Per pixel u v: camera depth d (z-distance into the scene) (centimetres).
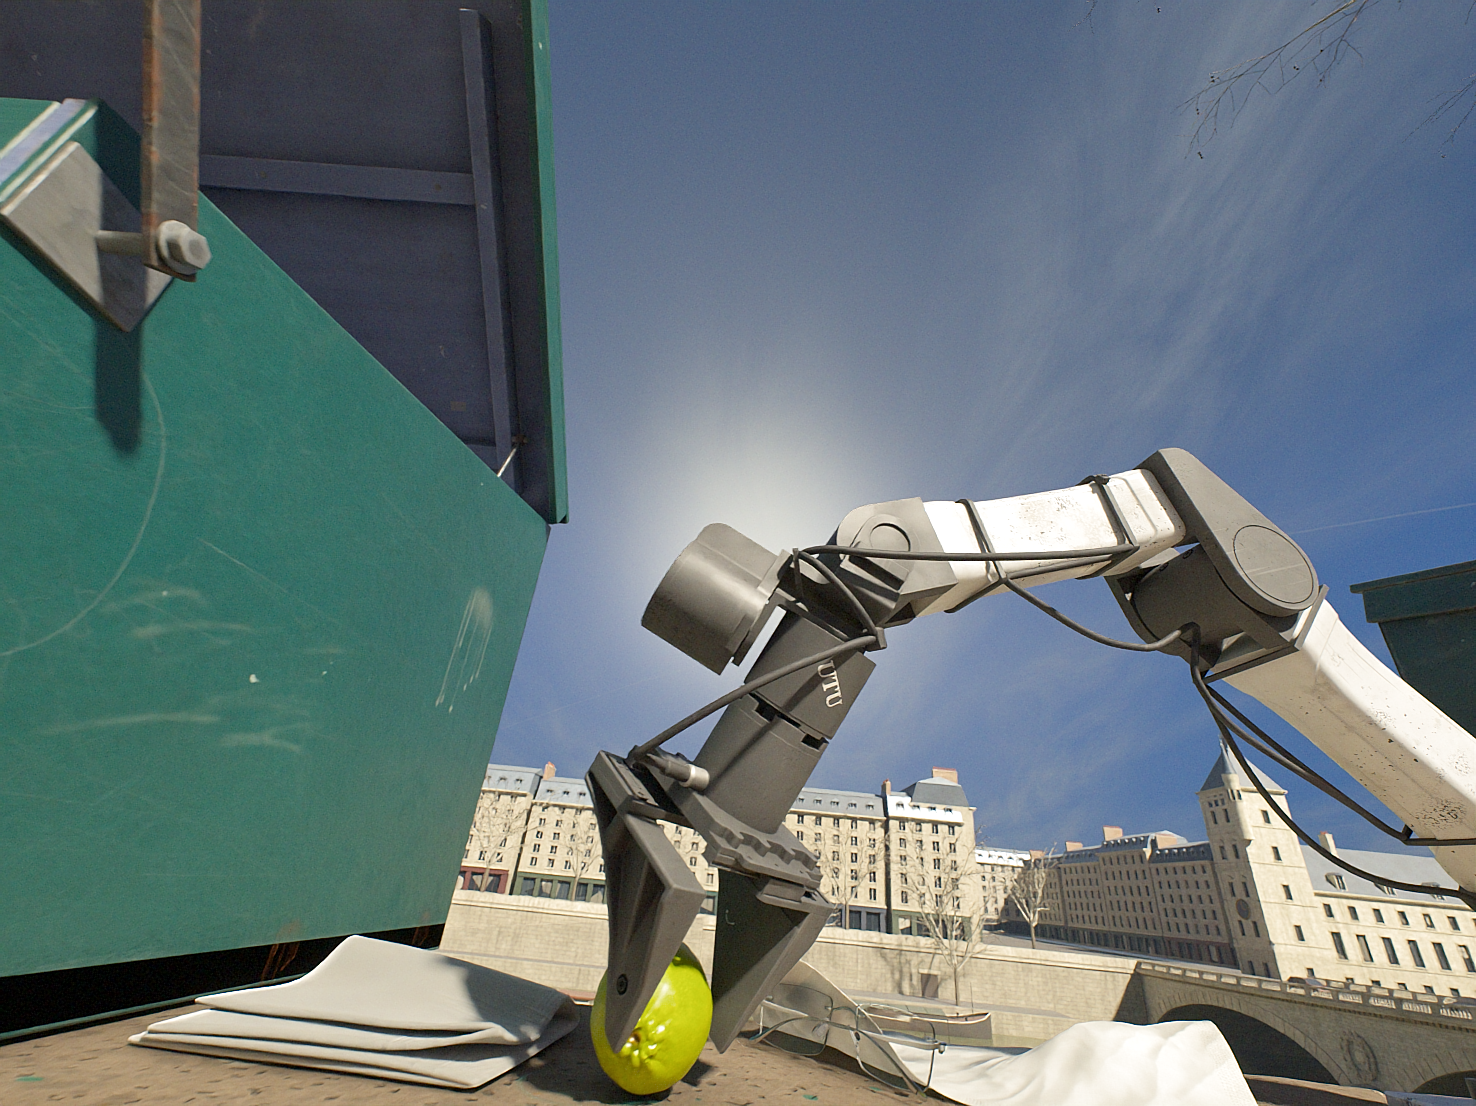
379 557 52.1
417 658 59.5
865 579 33.4
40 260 26.4
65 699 28.9
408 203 80.5
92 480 29.2
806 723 31.8
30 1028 28.6
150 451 31.8
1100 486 41.8
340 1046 29.6
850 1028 36.5
